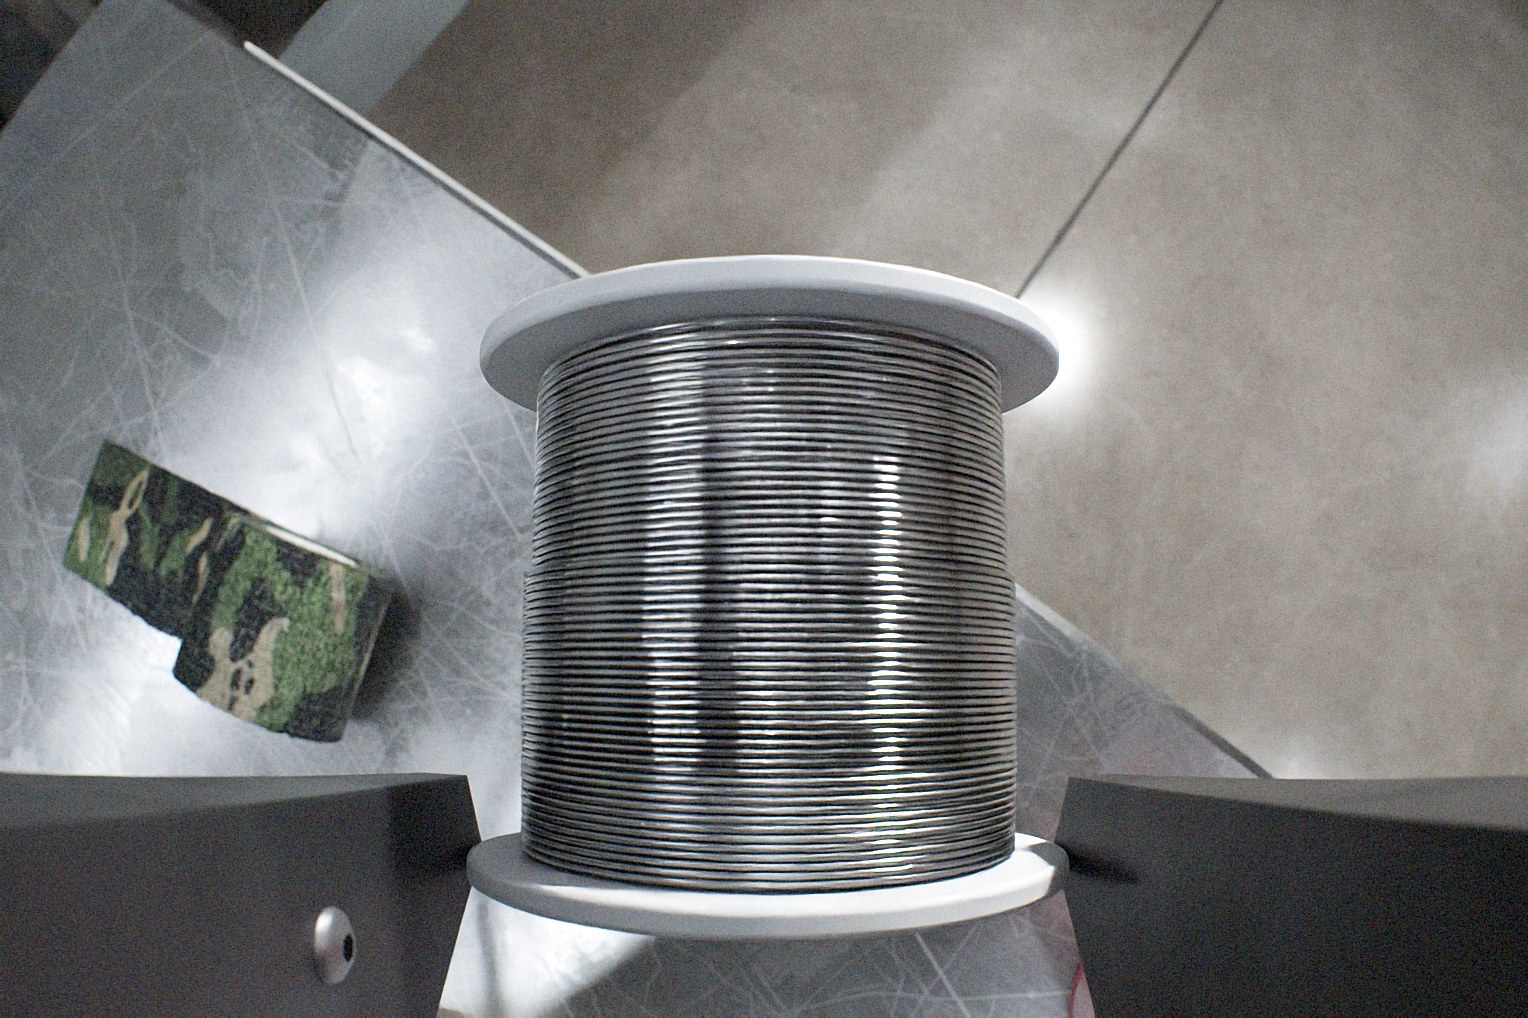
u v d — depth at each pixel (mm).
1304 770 1052
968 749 99
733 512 97
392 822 90
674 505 99
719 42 1231
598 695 100
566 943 316
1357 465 1099
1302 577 1085
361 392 348
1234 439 1115
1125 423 1127
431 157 1234
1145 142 1175
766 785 92
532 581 110
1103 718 316
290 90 370
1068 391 1137
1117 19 1203
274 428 349
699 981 312
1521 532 1069
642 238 1197
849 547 98
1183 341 1136
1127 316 1145
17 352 363
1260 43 1187
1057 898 308
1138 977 85
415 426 345
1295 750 1056
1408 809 51
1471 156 1145
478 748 328
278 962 64
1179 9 1201
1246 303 1137
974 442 107
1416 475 1091
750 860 91
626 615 98
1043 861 104
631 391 103
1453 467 1089
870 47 1217
